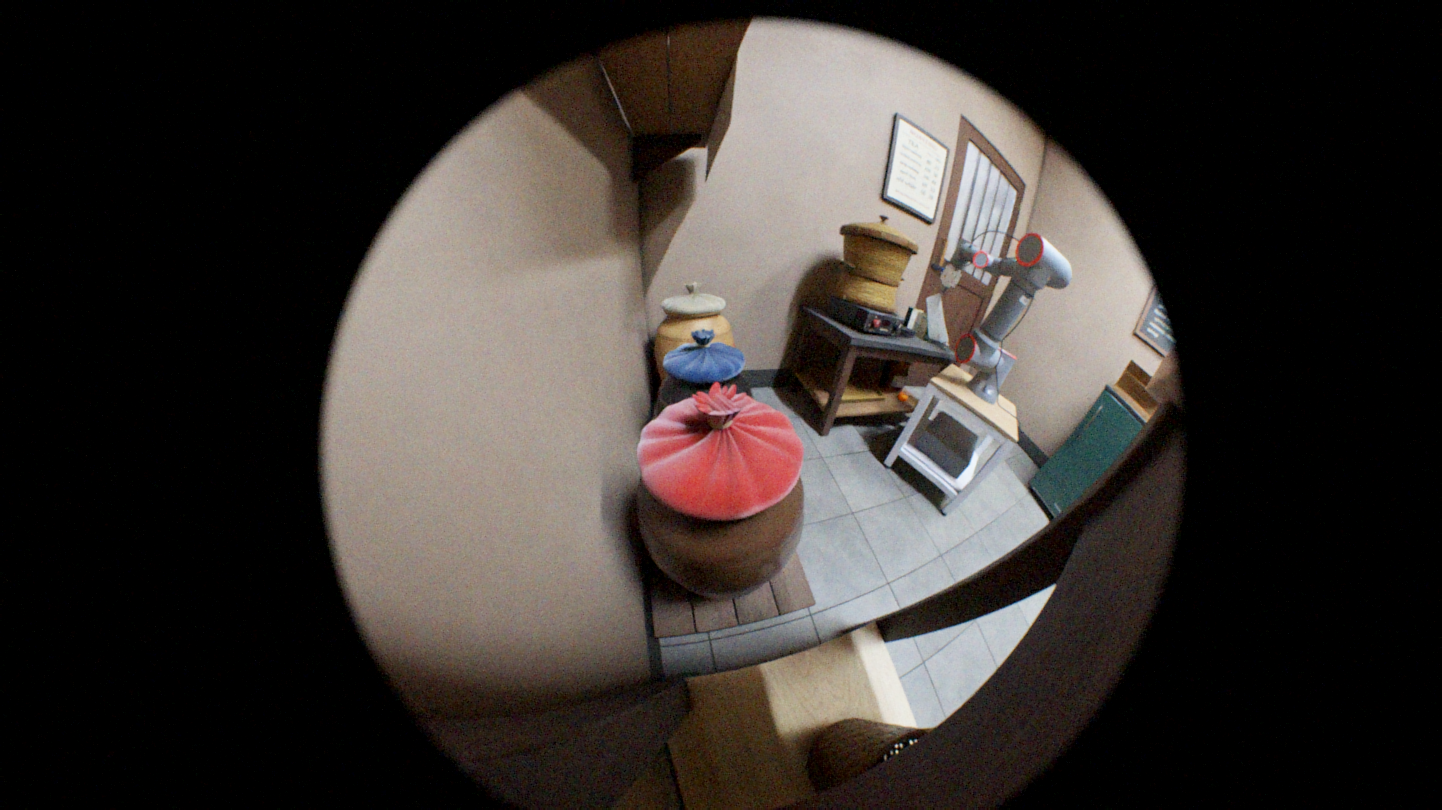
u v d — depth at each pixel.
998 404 0.717
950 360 1.032
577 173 0.190
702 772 0.205
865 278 0.783
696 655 0.520
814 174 0.670
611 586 0.355
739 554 0.321
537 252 0.173
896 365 1.260
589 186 0.243
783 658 0.379
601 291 0.417
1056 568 0.126
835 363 1.478
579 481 0.320
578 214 0.242
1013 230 0.807
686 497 0.269
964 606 0.240
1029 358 1.194
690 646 0.536
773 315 1.172
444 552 0.077
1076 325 0.725
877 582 0.699
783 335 1.268
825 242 0.927
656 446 0.313
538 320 0.208
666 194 0.644
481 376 0.128
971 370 1.794
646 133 0.348
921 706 0.395
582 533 0.300
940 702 0.390
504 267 0.128
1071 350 0.823
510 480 0.165
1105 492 0.084
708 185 0.655
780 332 1.251
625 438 0.615
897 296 1.198
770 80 0.304
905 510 0.915
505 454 0.162
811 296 1.132
